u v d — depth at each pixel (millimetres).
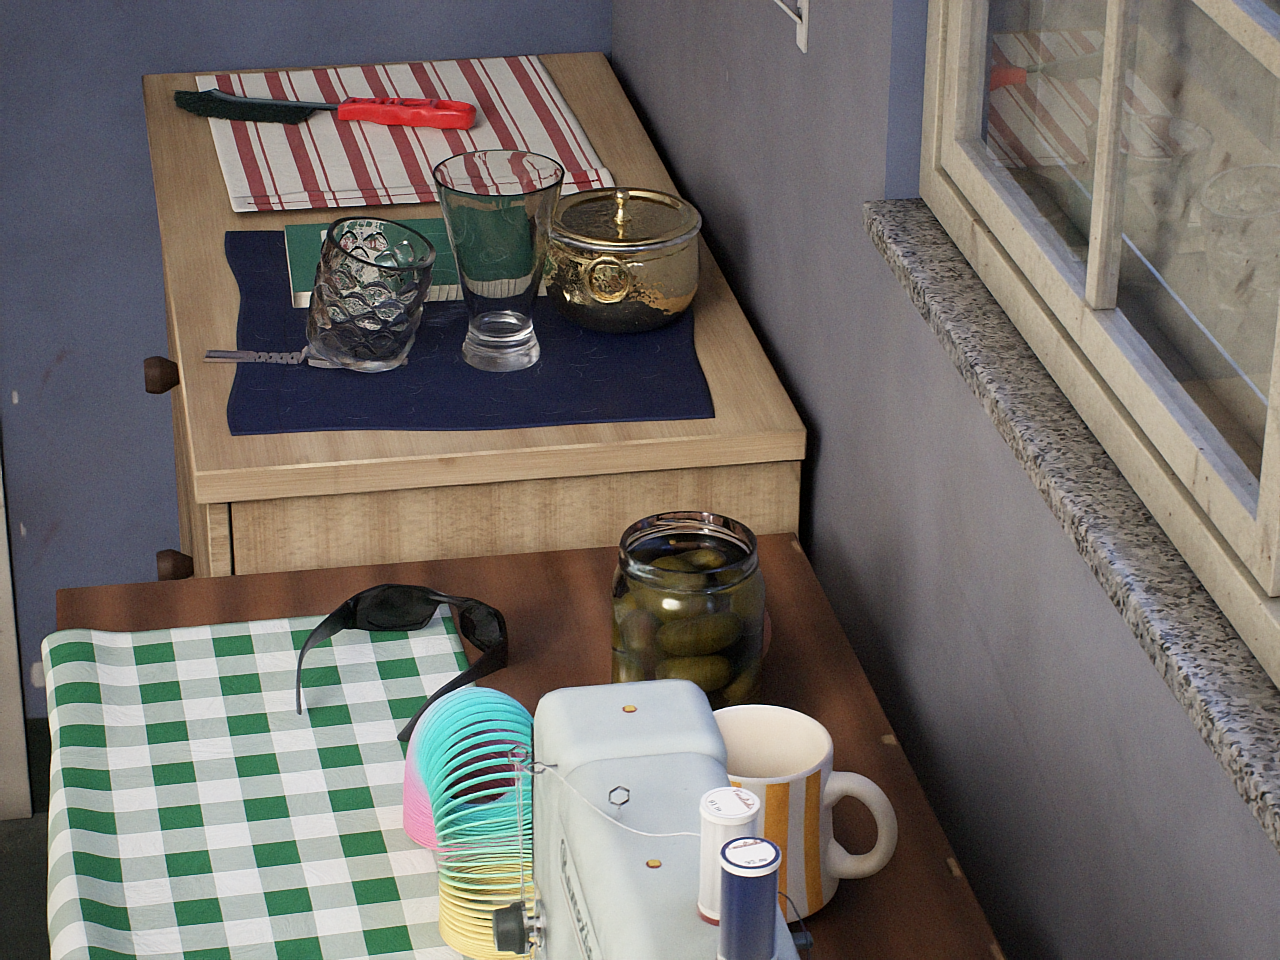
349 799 1859
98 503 3122
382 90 2861
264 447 2195
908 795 1870
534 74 2902
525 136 2757
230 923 1743
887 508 2081
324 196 2617
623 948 1324
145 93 2853
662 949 1313
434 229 2524
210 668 1997
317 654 2014
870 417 2109
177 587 2095
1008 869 1857
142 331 3051
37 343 3037
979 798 1908
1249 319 1650
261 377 2297
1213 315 1544
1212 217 1690
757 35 2369
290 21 2944
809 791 1711
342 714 1947
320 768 1890
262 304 2417
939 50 1959
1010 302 1845
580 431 2222
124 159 2973
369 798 1860
